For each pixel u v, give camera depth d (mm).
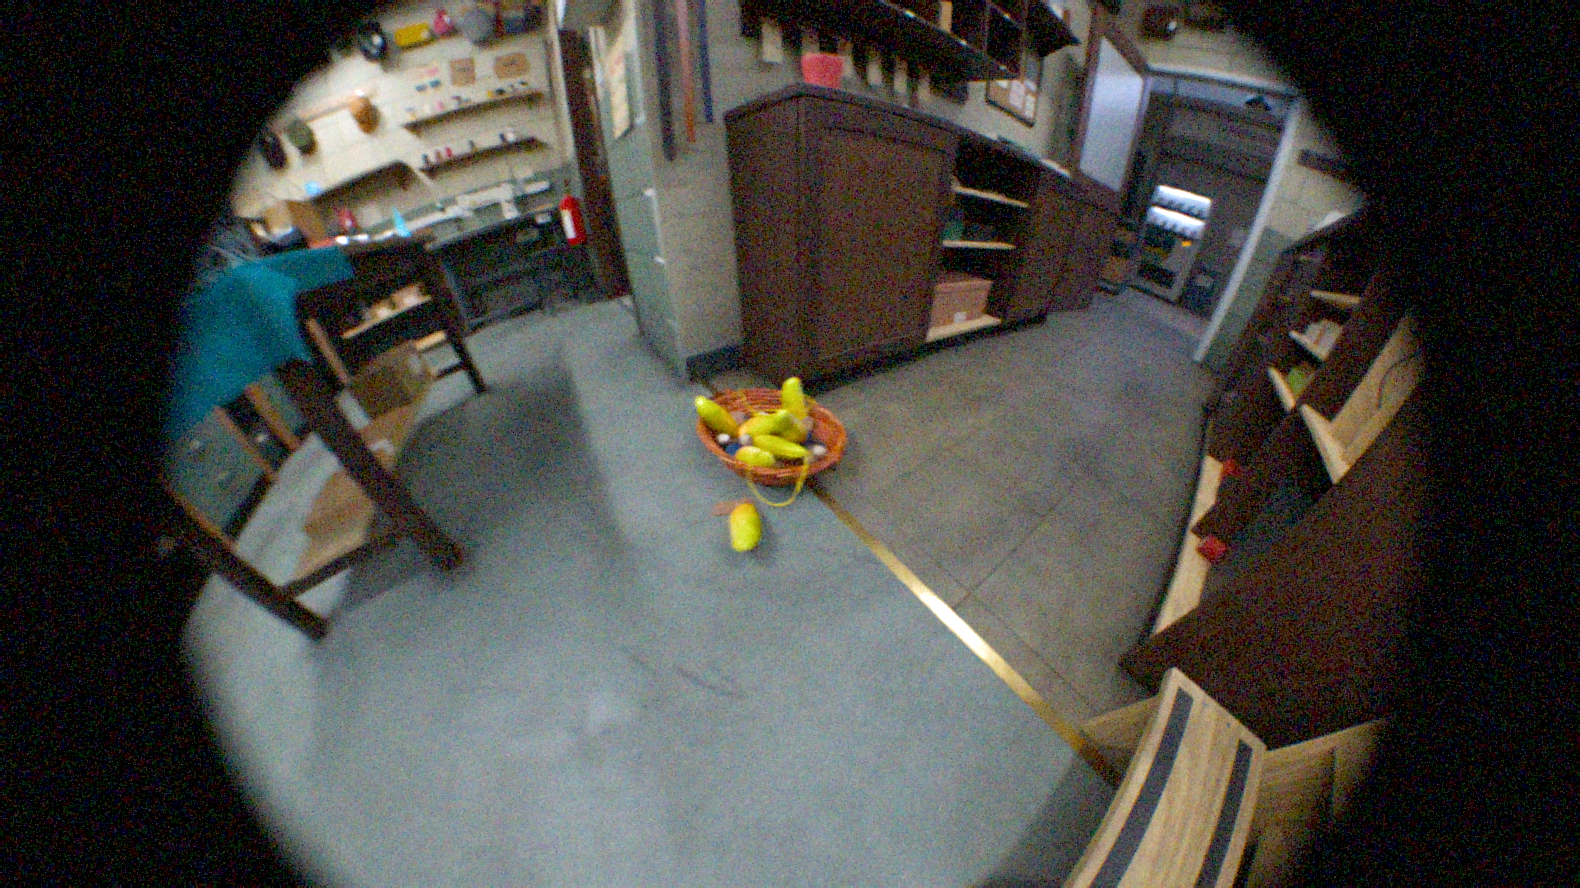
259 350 219
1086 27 964
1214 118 2111
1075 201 1366
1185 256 3293
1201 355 1795
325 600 556
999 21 682
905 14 566
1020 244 1343
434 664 509
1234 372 902
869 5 540
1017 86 1112
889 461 956
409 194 1512
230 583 277
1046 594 647
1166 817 191
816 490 876
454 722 438
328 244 519
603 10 525
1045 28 830
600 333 1793
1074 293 2196
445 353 1928
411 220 1636
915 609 644
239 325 179
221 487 586
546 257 2428
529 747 436
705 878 330
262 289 181
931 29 629
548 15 1091
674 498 862
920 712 506
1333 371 264
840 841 372
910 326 1245
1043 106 1278
